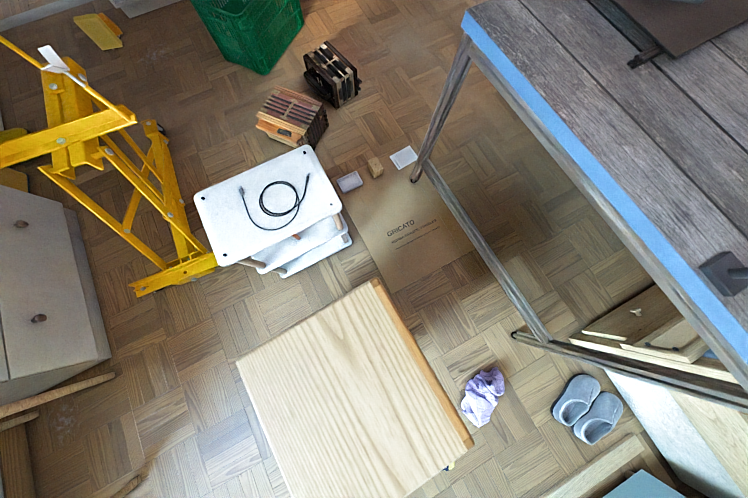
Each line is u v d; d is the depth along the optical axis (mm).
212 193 671
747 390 390
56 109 762
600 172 421
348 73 1193
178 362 1027
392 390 414
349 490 381
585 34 483
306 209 659
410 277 1105
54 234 1022
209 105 1335
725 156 418
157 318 1069
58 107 764
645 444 957
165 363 1026
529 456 948
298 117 1128
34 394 979
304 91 1357
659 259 404
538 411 984
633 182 407
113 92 1355
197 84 1368
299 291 1097
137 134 1291
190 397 996
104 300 1087
